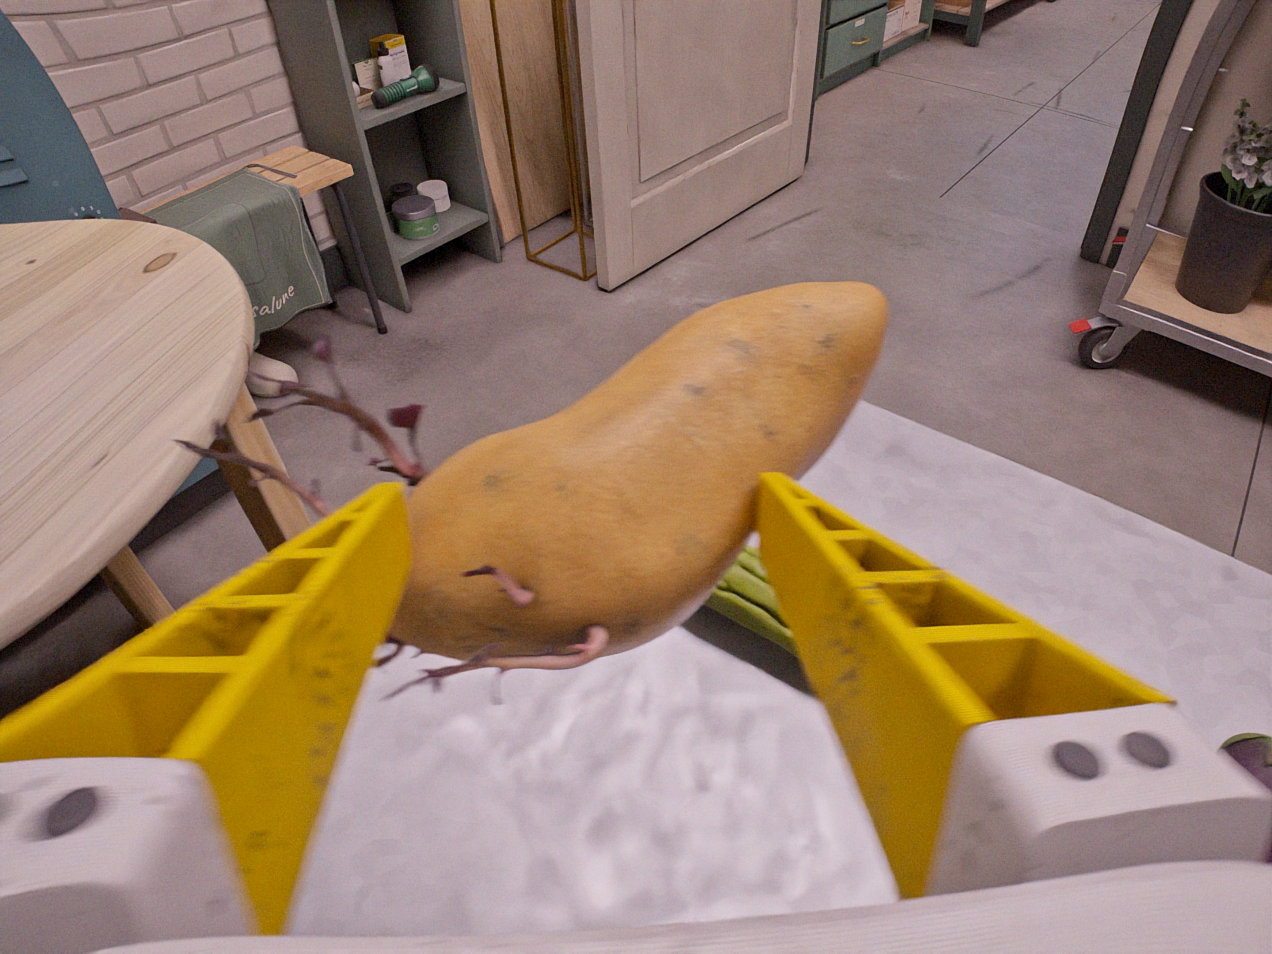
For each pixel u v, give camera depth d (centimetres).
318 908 27.6
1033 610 36.8
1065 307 209.1
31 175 105.9
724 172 234.0
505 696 34.0
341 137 182.6
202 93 169.3
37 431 63.3
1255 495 156.6
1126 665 34.4
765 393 14.3
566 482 13.4
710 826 29.8
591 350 198.4
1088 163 281.3
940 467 44.0
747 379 14.3
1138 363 190.5
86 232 91.3
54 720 6.5
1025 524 40.8
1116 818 5.5
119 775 5.7
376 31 194.5
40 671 130.4
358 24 189.6
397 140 214.3
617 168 197.4
